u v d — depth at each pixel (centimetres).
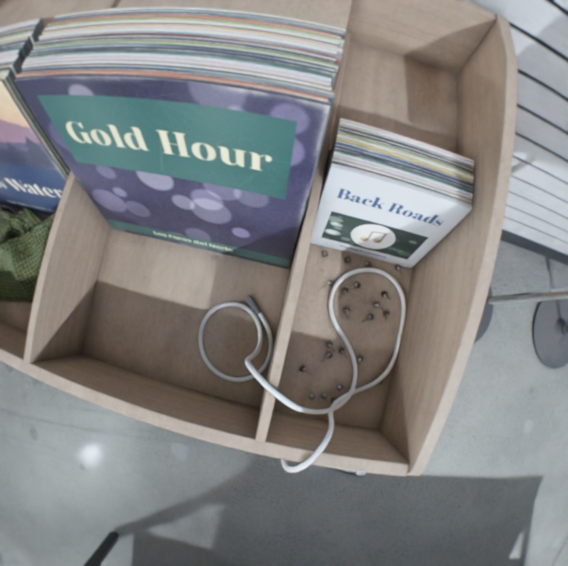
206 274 51.2
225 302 50.8
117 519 100.4
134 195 39.9
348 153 35.2
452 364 33.1
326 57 22.6
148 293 50.7
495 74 31.3
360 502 103.1
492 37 31.5
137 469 103.2
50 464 102.1
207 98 23.5
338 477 104.2
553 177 61.9
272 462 104.6
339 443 39.7
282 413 48.6
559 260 112.2
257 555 100.0
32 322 36.1
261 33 22.9
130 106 25.3
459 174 35.3
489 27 31.6
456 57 39.6
